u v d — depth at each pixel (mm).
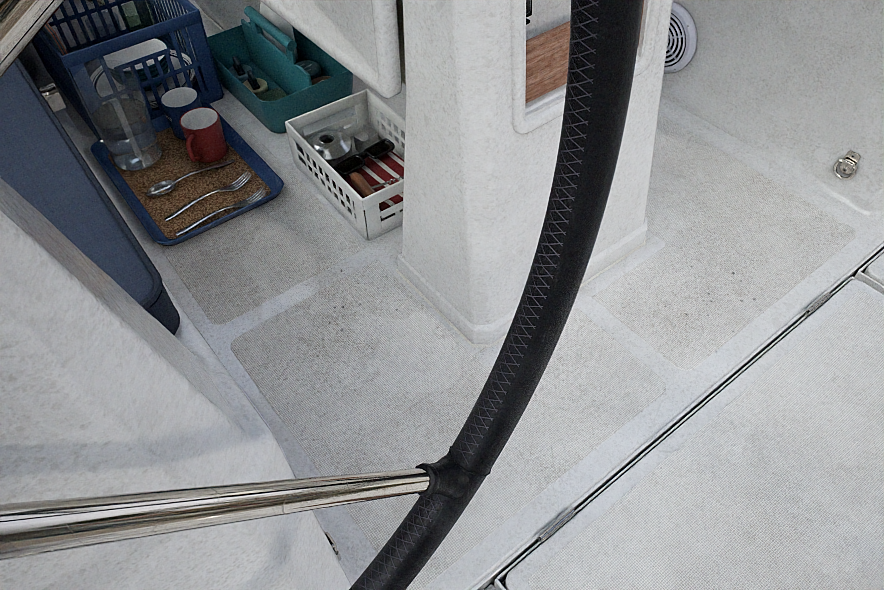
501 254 1044
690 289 1238
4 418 344
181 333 635
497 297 1101
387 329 1187
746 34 1380
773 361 1136
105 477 409
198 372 540
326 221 1363
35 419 356
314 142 1412
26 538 264
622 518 966
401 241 1326
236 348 1164
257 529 544
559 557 932
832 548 936
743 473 1008
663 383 1110
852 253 1293
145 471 427
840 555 930
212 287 1253
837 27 1240
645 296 1229
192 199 1403
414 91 932
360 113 1501
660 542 944
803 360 1136
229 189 1416
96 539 286
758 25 1352
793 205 1379
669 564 925
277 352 1158
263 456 548
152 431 423
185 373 477
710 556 931
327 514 975
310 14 1021
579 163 364
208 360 610
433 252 1123
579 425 1062
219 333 1186
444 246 1080
